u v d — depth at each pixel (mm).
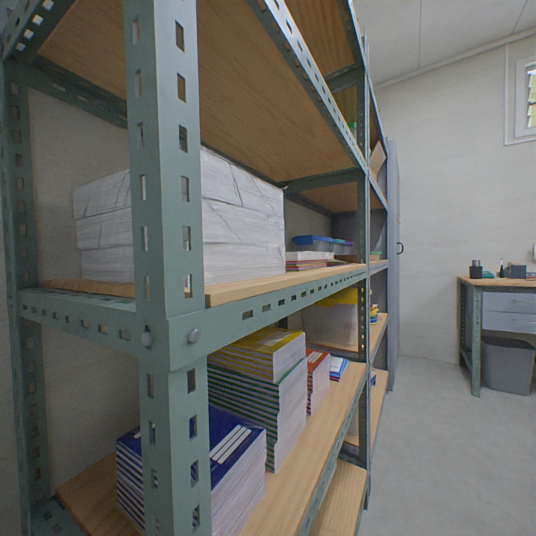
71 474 470
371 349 1049
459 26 1802
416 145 2261
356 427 1158
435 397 1664
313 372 616
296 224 1377
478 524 879
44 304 307
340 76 951
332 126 618
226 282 307
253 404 480
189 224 189
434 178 2199
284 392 468
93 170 502
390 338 1734
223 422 432
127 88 184
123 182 323
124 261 329
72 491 429
